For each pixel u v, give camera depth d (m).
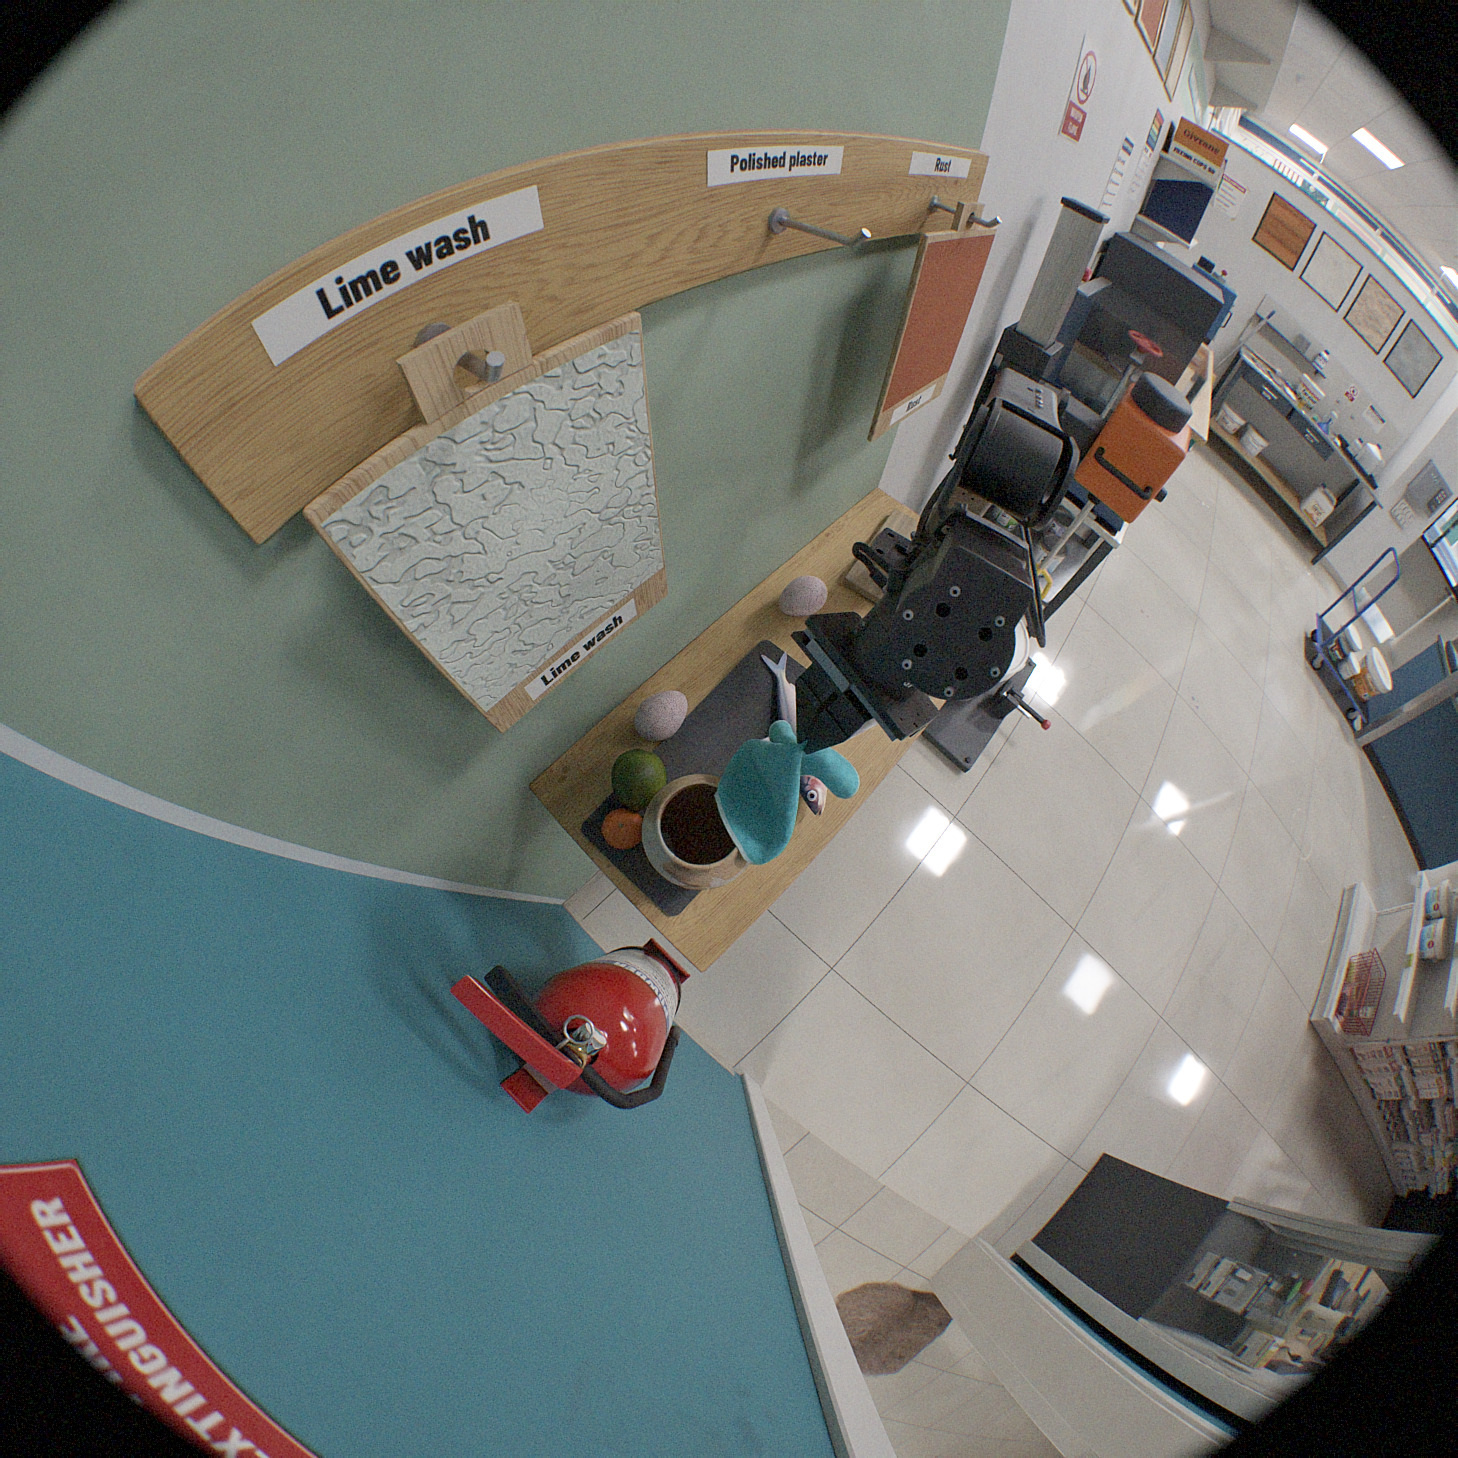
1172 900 1.320
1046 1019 1.200
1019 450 0.228
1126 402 0.642
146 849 0.196
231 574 0.203
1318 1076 0.801
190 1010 0.153
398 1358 0.063
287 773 0.322
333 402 0.182
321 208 0.115
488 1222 0.204
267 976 0.238
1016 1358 0.341
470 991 0.319
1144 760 1.548
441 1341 0.088
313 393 0.170
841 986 1.287
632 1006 0.436
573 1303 0.171
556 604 0.365
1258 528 2.212
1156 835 1.426
